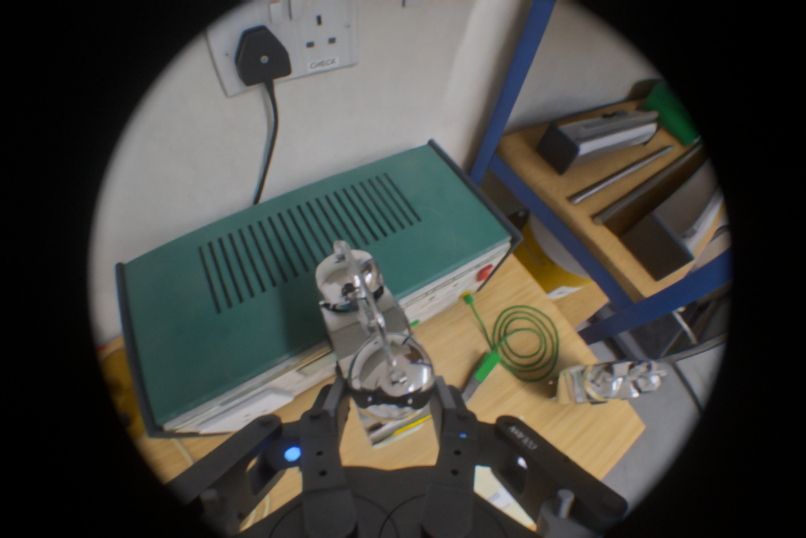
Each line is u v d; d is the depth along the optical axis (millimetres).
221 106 257
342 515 58
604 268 422
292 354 258
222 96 249
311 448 84
